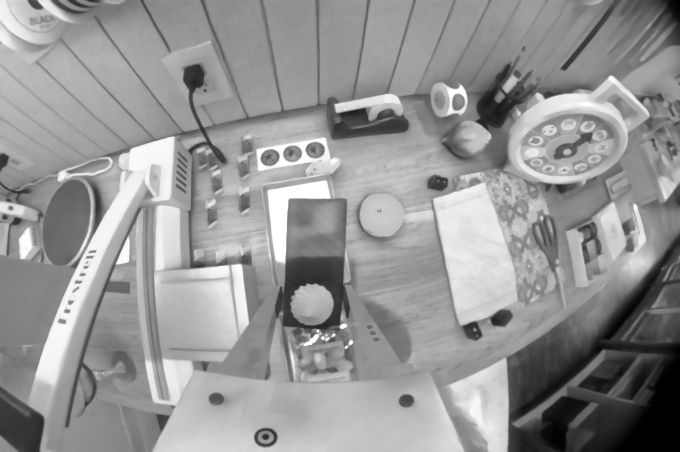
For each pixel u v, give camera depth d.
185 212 0.393
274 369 0.310
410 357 0.299
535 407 0.642
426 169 0.410
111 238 0.231
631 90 0.398
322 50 0.346
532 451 0.370
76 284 0.178
